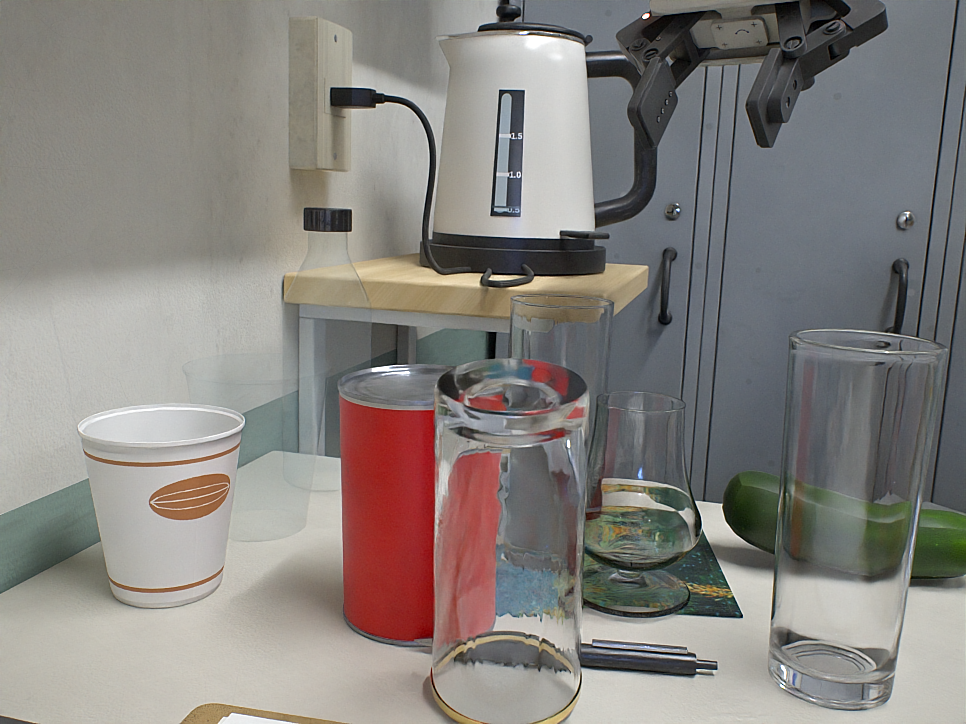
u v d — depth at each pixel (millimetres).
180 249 624
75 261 527
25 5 475
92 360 548
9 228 477
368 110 909
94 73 529
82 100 521
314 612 477
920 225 1205
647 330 1323
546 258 816
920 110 1183
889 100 1191
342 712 387
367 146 914
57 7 497
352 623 461
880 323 1237
